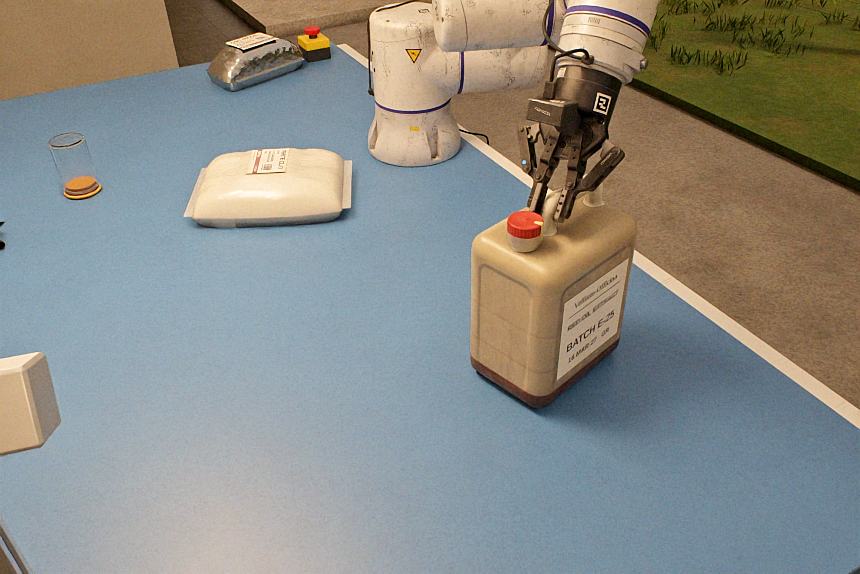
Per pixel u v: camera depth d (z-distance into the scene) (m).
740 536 0.820
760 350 1.070
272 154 1.419
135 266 1.267
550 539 0.822
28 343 1.108
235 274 1.242
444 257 1.271
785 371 1.034
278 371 1.049
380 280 1.221
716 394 0.997
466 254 1.278
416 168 1.536
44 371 0.260
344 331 1.117
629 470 0.897
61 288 1.219
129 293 1.205
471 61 1.449
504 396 1.001
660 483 0.880
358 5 4.915
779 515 0.841
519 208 1.399
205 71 2.013
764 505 0.852
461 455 0.920
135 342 1.106
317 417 0.976
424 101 1.482
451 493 0.874
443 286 1.204
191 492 0.882
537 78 1.502
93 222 1.386
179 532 0.838
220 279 1.232
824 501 0.855
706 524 0.833
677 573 0.786
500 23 0.933
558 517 0.845
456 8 0.917
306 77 1.964
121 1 3.909
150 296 1.197
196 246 1.314
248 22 4.886
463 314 1.145
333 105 1.810
